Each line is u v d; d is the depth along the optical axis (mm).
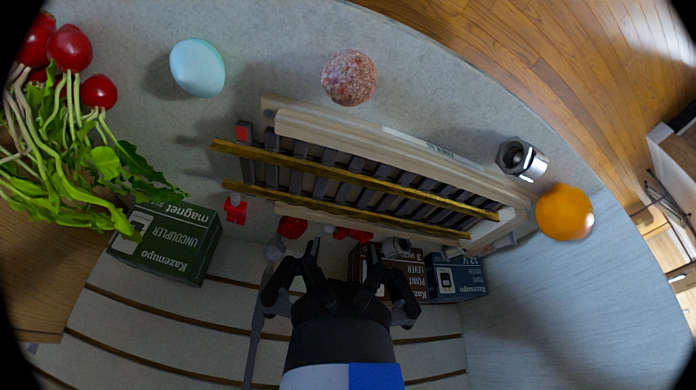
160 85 107
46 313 102
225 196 222
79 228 163
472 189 163
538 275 253
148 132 140
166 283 236
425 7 428
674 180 563
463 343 343
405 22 466
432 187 181
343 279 353
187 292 244
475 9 411
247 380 167
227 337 232
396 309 155
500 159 147
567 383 153
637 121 548
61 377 91
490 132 140
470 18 433
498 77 563
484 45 488
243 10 79
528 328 239
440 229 224
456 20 444
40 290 99
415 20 459
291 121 116
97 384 115
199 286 230
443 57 100
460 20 442
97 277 187
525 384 204
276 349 247
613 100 514
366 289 157
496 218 198
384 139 136
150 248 182
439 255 344
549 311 218
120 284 201
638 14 252
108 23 64
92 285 182
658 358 75
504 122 131
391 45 98
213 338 223
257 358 231
